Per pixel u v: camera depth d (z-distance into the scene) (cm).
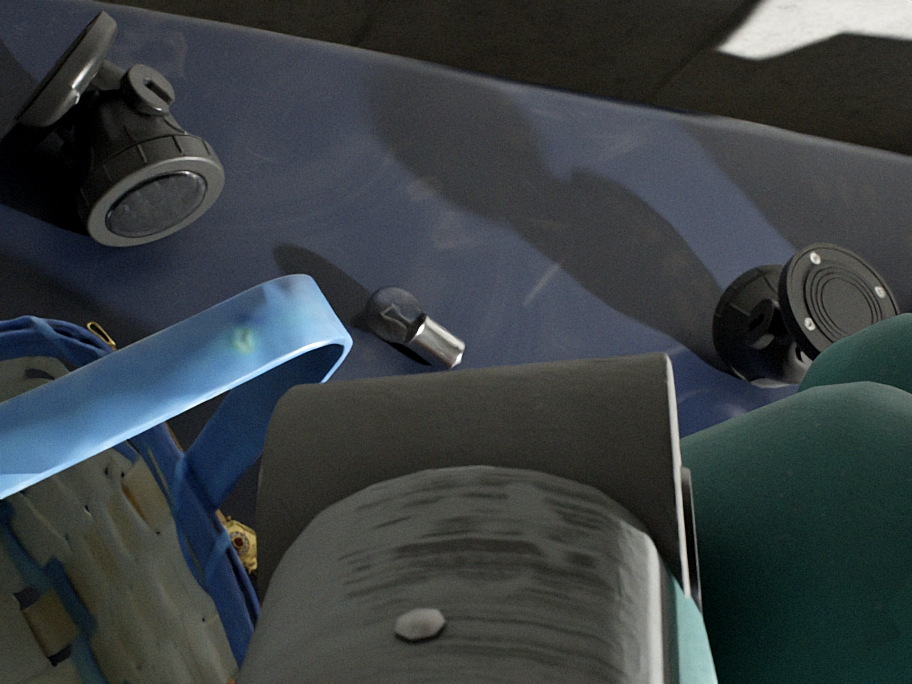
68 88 59.0
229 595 46.5
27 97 64.8
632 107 81.0
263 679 6.7
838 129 107.3
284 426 8.5
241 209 67.1
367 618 6.7
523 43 94.0
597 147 78.6
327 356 40.9
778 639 10.5
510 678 6.3
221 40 70.6
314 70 72.3
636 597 7.1
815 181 84.9
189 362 36.3
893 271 84.8
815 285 69.3
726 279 78.6
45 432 34.3
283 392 42.8
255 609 46.3
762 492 10.7
